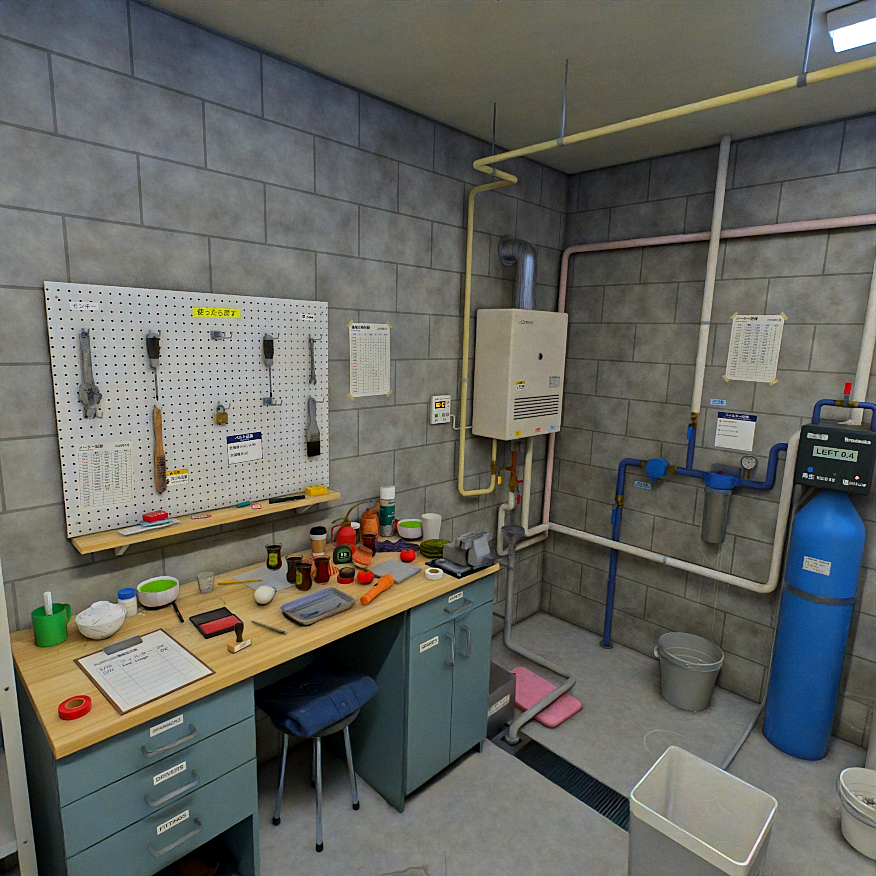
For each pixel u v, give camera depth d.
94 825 1.257
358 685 1.912
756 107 2.180
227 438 1.926
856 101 2.102
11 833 1.331
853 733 2.458
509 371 2.634
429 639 1.978
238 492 1.985
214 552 1.977
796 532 2.307
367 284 2.270
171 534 1.746
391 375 2.431
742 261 2.564
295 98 1.940
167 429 1.782
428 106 2.257
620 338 3.018
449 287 2.599
